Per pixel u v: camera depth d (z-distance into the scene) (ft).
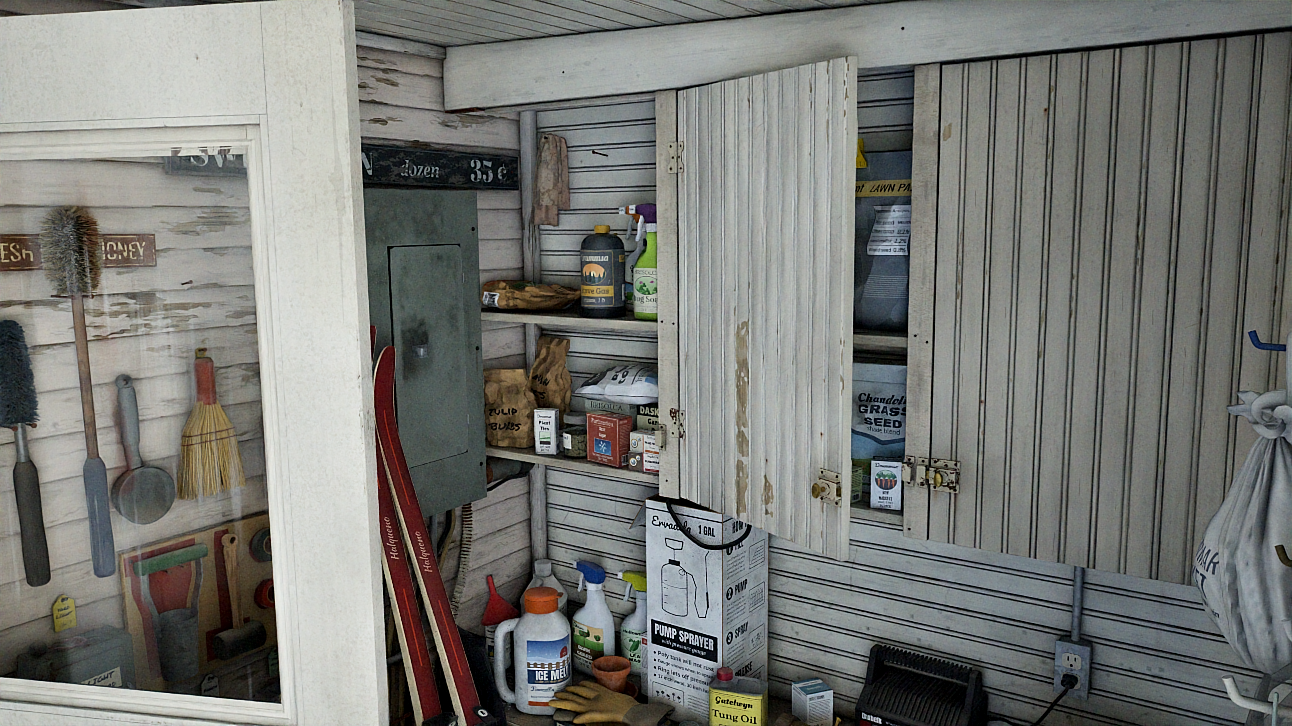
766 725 6.623
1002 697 6.537
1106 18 4.862
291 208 3.608
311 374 3.683
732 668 6.992
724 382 6.171
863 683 7.108
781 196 5.570
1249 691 5.709
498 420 7.810
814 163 5.324
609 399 7.403
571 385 8.318
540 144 7.925
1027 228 5.225
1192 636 5.847
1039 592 6.322
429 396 7.072
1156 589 5.928
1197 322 4.830
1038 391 5.291
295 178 3.589
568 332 8.281
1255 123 4.601
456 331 7.253
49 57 3.723
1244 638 3.229
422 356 6.987
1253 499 3.236
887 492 6.006
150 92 3.660
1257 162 4.612
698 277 6.309
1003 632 6.484
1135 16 4.790
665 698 7.212
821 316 5.365
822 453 5.450
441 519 7.742
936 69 5.396
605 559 8.332
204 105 3.623
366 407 3.688
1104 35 4.876
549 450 7.527
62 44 3.705
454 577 7.941
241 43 3.562
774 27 5.864
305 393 3.698
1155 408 4.977
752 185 5.775
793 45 5.809
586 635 7.836
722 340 6.143
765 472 5.901
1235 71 4.620
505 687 7.445
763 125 5.652
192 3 5.718
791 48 5.818
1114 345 5.050
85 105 3.720
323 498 3.743
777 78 5.510
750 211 5.810
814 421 5.483
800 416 5.577
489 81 7.175
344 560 3.761
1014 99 5.186
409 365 6.894
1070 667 6.129
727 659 6.925
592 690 7.143
